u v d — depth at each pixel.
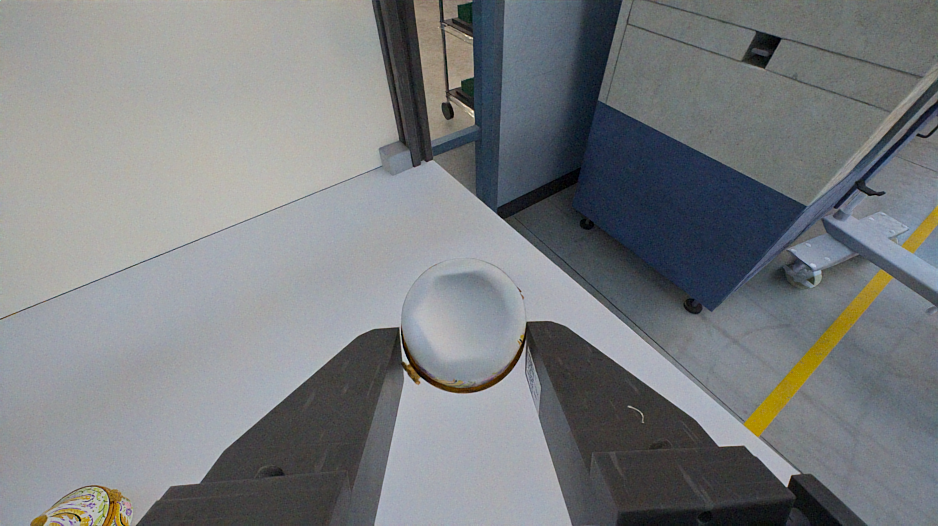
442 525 0.290
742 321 1.438
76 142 0.369
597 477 0.074
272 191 0.524
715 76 0.983
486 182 1.590
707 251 1.239
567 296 0.435
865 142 0.800
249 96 0.436
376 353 0.125
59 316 0.421
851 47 0.752
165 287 0.447
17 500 0.303
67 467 0.319
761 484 0.069
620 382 0.109
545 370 0.116
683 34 1.001
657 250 1.418
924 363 1.319
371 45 0.485
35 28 0.311
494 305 0.122
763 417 1.198
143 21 0.346
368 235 0.505
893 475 1.088
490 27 1.136
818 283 1.475
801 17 0.794
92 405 0.354
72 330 0.408
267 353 0.389
